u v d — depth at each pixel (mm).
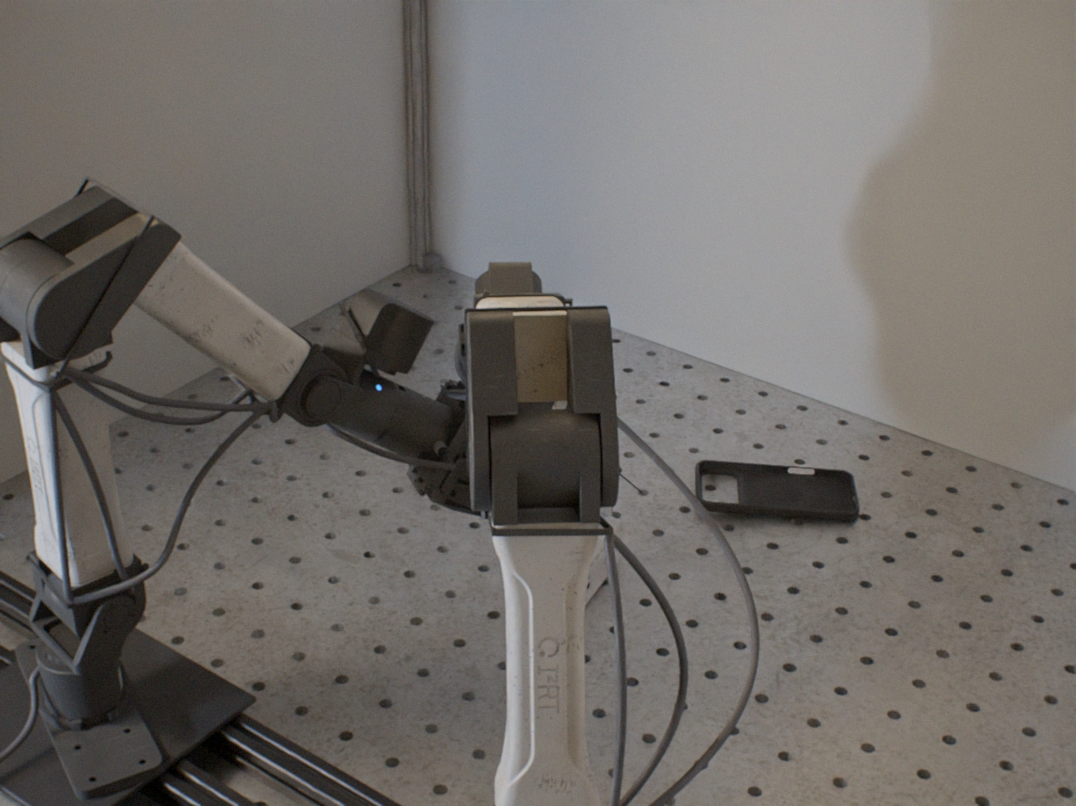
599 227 1908
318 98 1850
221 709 1304
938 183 1615
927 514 1629
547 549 968
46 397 1107
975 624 1476
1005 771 1311
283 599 1488
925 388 1727
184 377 1818
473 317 984
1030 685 1404
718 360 1884
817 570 1543
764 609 1490
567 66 1836
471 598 1495
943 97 1572
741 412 1803
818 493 1652
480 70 1917
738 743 1334
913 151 1617
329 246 1955
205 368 1842
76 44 1540
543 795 989
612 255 1914
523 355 1010
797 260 1757
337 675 1398
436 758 1312
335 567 1532
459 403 1391
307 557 1545
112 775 1223
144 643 1374
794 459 1713
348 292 2015
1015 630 1470
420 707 1364
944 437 1738
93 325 1099
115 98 1601
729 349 1867
